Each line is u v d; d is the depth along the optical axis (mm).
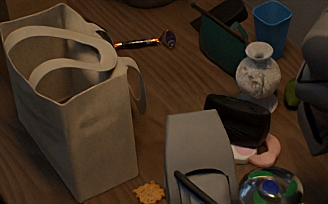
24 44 1440
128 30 1712
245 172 1420
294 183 1316
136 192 1391
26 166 1453
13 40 1330
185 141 987
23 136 1507
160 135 1493
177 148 984
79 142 1302
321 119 1148
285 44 1658
